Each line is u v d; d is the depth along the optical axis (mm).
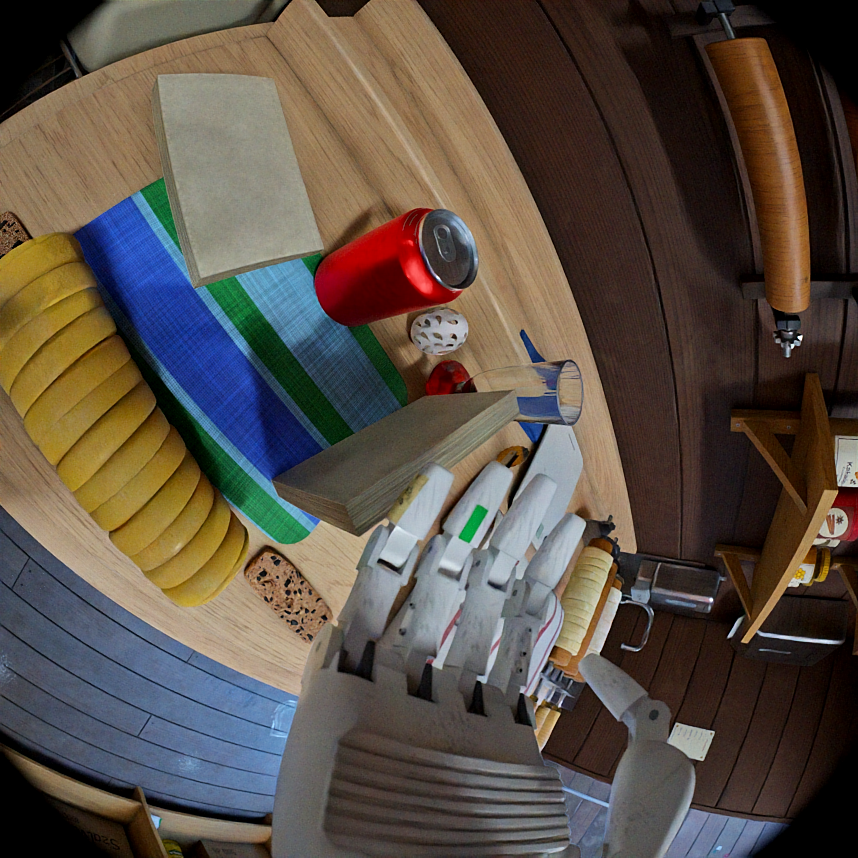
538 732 563
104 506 135
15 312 91
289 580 271
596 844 1130
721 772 584
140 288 187
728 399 465
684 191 309
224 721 971
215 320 229
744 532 628
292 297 270
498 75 311
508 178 402
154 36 171
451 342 323
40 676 530
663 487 689
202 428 227
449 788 59
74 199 141
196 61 171
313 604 288
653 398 555
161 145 169
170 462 162
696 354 452
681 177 299
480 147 385
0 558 513
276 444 269
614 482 737
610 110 285
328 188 285
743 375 422
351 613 98
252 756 1024
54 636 602
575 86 282
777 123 140
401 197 313
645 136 288
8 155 90
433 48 296
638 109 267
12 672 458
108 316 141
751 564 680
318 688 76
